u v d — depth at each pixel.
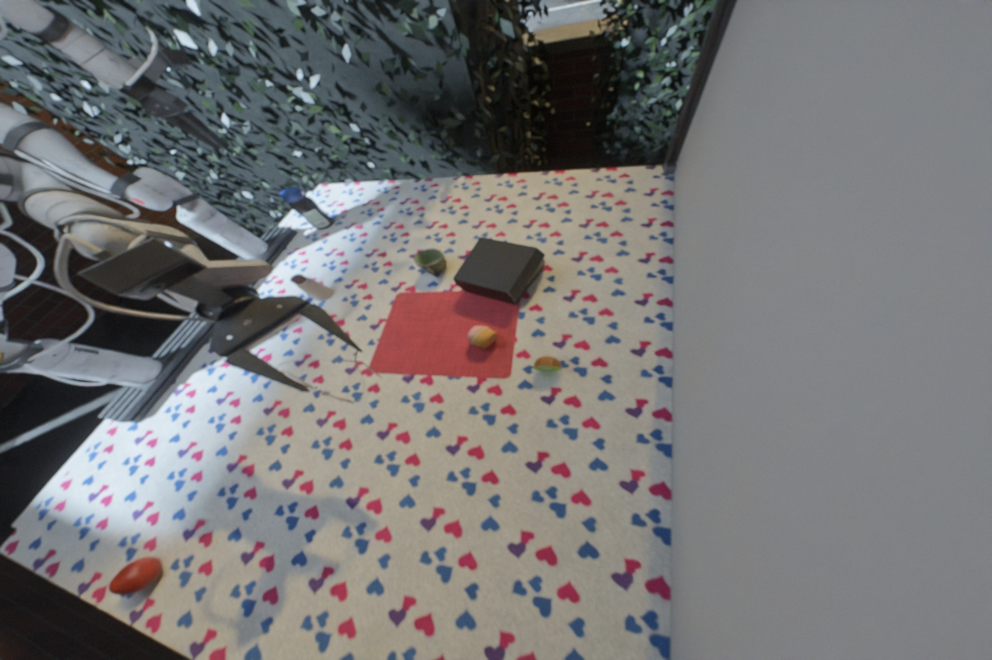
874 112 0.213
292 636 0.493
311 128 1.414
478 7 1.090
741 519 0.293
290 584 0.532
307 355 0.801
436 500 0.557
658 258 0.746
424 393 0.676
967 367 0.139
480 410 0.631
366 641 0.472
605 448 0.549
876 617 0.160
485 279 0.709
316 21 1.003
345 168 1.618
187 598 0.552
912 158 0.180
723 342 0.393
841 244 0.223
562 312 0.718
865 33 0.233
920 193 0.172
